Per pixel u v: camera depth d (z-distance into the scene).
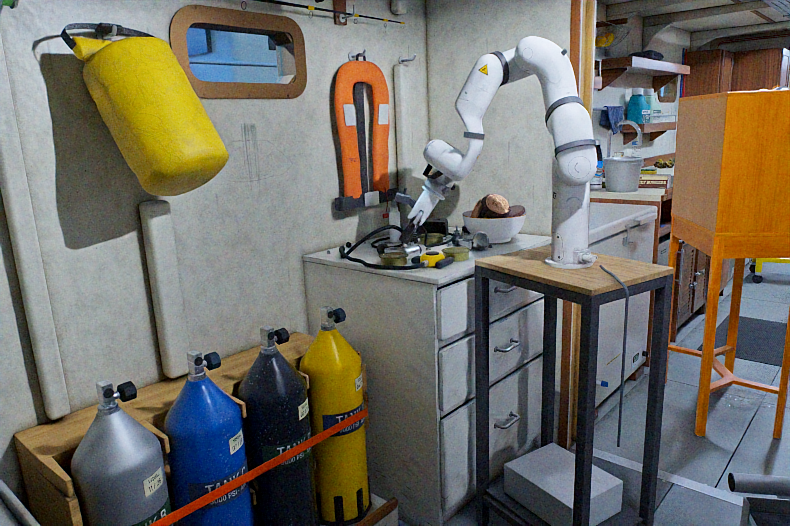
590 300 1.345
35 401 1.420
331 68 1.991
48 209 1.388
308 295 2.022
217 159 1.370
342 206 2.028
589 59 2.020
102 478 1.194
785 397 2.275
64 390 1.426
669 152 4.828
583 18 1.936
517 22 2.071
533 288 1.498
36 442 1.345
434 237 2.070
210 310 1.757
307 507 1.621
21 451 1.364
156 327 1.626
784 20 4.405
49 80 1.354
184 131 1.305
